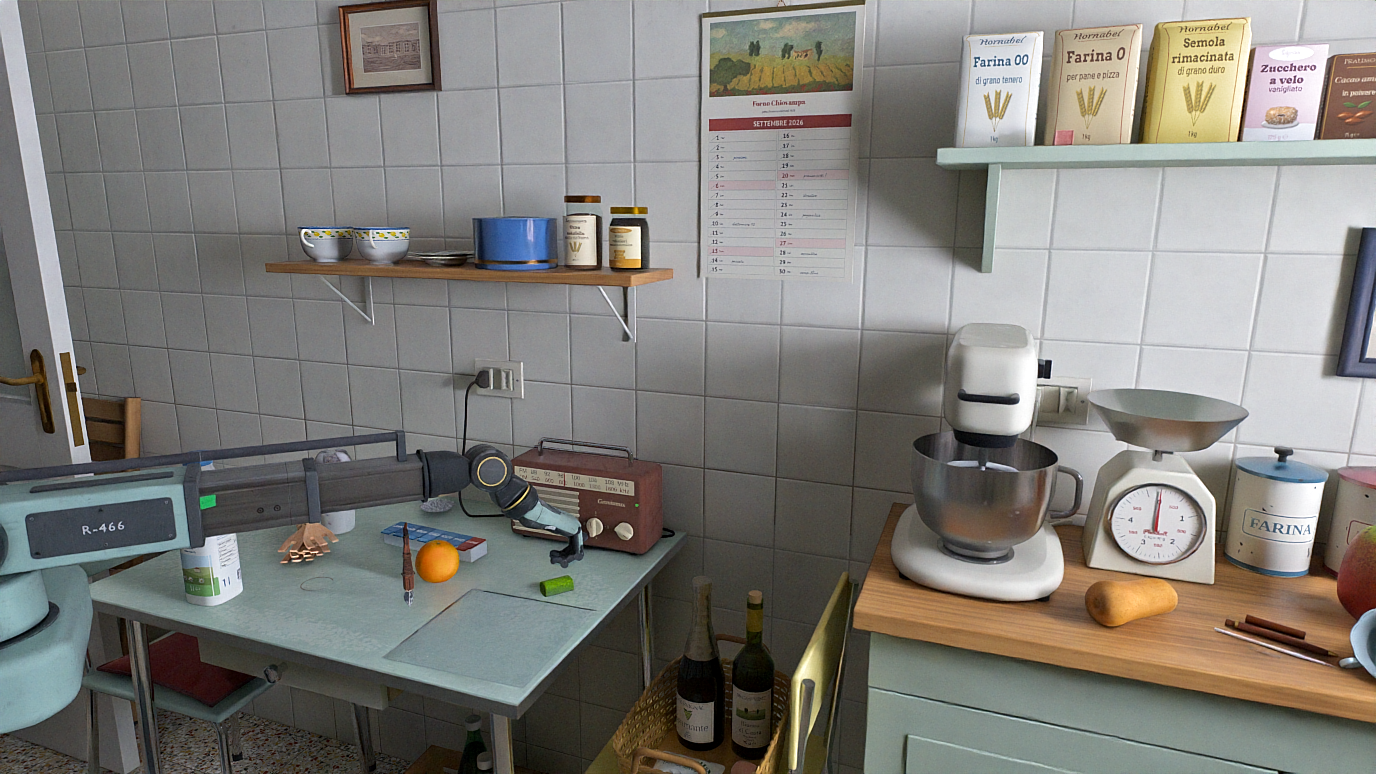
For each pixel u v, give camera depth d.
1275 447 1.215
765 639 1.667
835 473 1.541
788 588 1.625
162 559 1.532
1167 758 1.042
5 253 1.803
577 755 1.908
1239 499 1.229
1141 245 1.284
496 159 1.666
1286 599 1.135
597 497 1.549
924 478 1.150
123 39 1.965
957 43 1.320
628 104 1.541
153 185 2.027
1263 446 1.280
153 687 1.483
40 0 2.038
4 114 1.712
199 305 2.054
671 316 1.597
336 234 1.699
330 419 1.973
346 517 1.648
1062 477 1.397
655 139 1.536
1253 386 1.269
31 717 0.977
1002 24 1.292
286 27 1.787
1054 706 1.080
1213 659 0.981
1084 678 1.059
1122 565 1.212
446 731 2.044
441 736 2.054
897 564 1.200
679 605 1.724
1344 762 0.969
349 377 1.924
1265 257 1.229
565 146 1.605
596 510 1.555
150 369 2.167
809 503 1.572
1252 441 1.284
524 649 1.223
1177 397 1.269
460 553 1.530
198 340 2.080
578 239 1.485
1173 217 1.261
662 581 1.727
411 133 1.727
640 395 1.657
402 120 1.728
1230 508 1.260
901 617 1.081
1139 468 1.181
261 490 1.124
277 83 1.826
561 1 1.547
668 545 1.607
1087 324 1.335
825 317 1.488
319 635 1.261
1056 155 1.125
